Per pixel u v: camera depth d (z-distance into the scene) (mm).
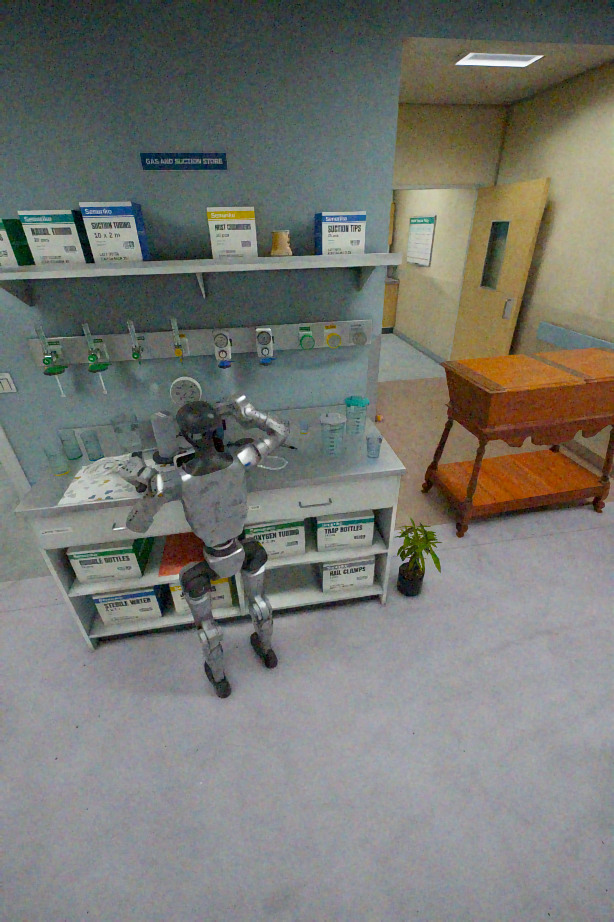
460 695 1689
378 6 1292
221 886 1215
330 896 1192
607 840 1286
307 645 1905
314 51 1321
